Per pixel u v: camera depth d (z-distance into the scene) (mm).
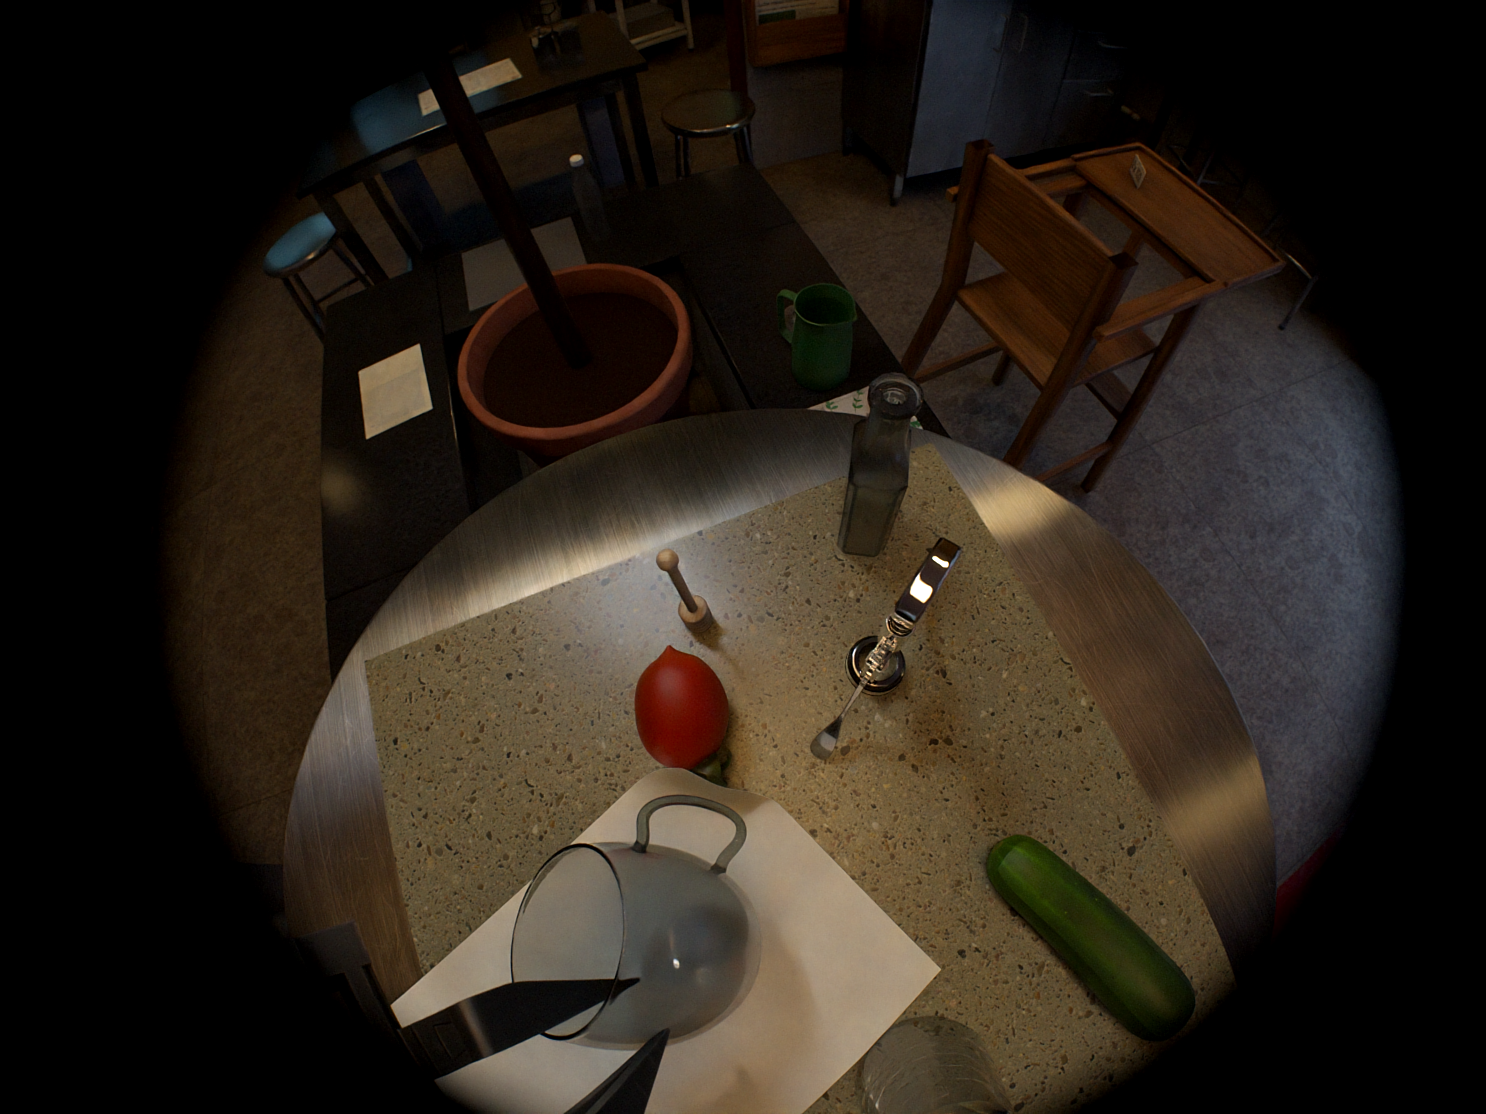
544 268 940
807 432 455
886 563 405
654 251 1371
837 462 442
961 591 394
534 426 1091
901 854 326
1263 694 1305
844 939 308
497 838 335
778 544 413
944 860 324
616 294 1243
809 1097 272
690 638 386
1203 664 366
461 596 404
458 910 316
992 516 419
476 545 421
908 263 1971
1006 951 301
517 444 1049
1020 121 1881
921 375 1450
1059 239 813
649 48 2871
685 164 1722
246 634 1451
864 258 1987
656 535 420
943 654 376
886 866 324
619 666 379
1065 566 400
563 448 1040
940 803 338
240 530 1600
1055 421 1665
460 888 322
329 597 1005
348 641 966
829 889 319
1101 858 319
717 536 418
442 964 302
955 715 359
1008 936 305
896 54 1648
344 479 1117
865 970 300
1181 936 296
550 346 1175
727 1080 277
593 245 1393
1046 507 421
